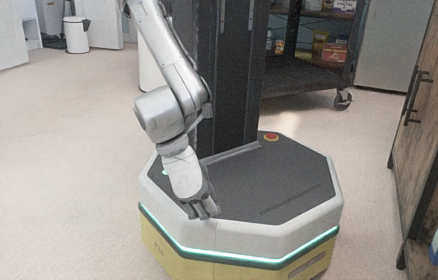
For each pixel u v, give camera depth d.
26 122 1.828
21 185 1.345
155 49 0.694
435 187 0.912
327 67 2.531
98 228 1.154
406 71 2.305
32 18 3.018
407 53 2.261
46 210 1.223
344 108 2.124
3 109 1.962
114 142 1.674
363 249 1.115
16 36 2.583
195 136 0.973
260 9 0.938
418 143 1.084
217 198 0.887
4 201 1.257
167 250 0.915
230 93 0.985
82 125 1.822
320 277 1.010
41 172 1.428
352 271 1.034
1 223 1.157
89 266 1.014
